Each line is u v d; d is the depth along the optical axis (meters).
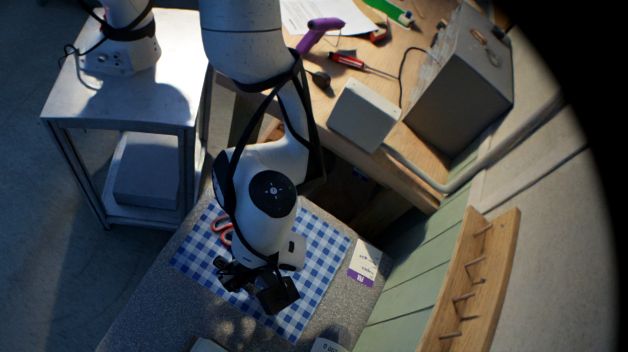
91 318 1.633
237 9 0.368
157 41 0.847
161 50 0.884
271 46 0.414
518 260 0.383
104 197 1.574
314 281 0.908
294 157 0.586
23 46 1.906
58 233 1.693
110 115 0.852
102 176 1.740
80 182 1.243
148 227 1.586
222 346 0.603
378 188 1.655
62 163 1.752
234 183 0.579
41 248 1.681
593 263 0.219
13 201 1.719
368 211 1.057
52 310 1.637
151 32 0.778
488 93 0.541
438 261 0.654
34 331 1.621
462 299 0.438
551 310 0.278
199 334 0.886
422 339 0.459
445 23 0.852
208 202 0.937
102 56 0.820
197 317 0.892
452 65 0.554
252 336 0.886
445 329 0.454
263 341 0.885
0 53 1.901
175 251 0.916
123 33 0.745
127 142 1.496
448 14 0.941
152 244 1.687
